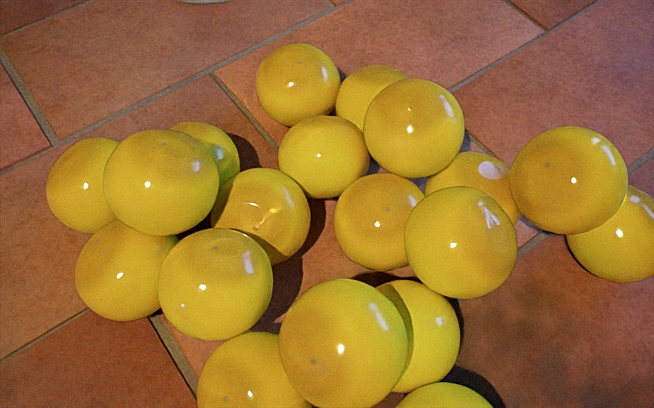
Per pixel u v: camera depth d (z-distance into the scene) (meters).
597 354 0.409
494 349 0.409
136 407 0.384
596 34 0.586
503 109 0.530
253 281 0.347
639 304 0.430
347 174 0.426
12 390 0.388
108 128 0.510
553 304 0.429
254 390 0.325
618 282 0.414
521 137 0.513
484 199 0.359
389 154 0.400
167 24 0.584
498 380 0.398
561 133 0.377
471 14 0.600
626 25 0.594
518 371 0.401
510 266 0.354
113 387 0.390
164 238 0.387
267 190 0.395
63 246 0.446
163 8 0.596
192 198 0.356
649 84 0.550
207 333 0.345
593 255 0.403
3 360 0.402
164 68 0.551
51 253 0.443
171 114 0.520
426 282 0.363
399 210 0.395
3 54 0.560
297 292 0.429
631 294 0.434
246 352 0.338
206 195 0.364
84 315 0.417
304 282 0.434
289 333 0.310
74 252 0.444
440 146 0.393
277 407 0.326
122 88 0.536
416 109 0.391
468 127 0.519
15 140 0.500
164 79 0.543
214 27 0.583
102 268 0.367
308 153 0.419
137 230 0.364
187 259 0.343
